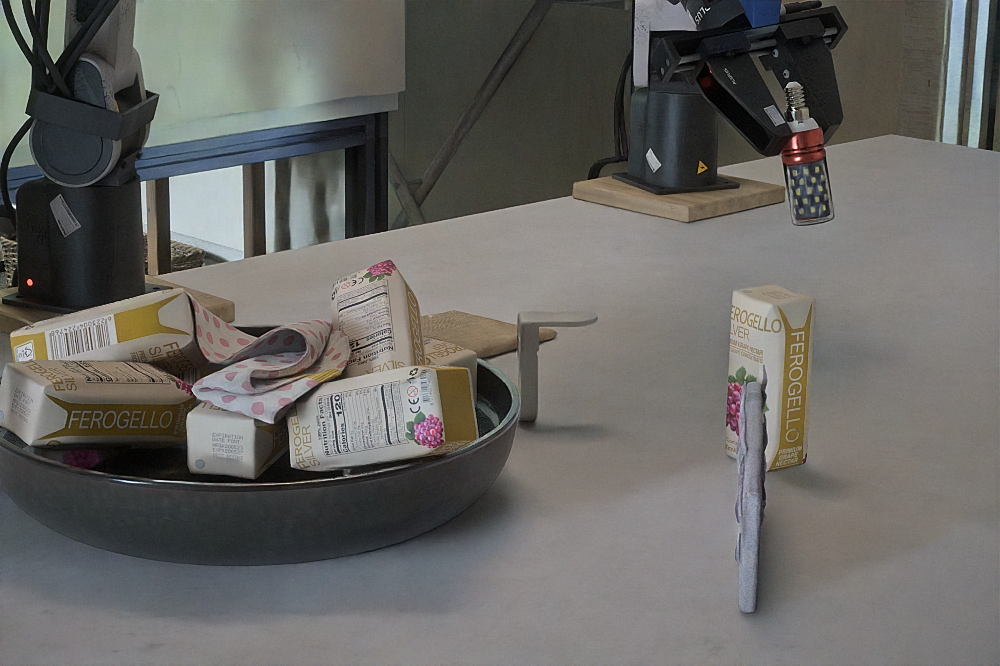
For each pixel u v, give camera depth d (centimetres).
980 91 316.6
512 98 377.3
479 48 381.1
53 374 108.1
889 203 197.1
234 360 114.4
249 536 103.1
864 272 170.4
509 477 120.7
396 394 104.7
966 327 154.3
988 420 132.6
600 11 358.5
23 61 259.0
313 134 301.2
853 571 107.6
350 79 300.1
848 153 221.8
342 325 116.5
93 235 147.4
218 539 103.1
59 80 142.2
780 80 147.7
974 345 149.6
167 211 411.0
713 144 193.4
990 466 123.9
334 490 103.0
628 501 117.1
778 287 123.2
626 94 357.6
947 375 142.2
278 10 286.6
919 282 167.4
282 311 155.7
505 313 156.1
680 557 109.1
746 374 121.6
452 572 106.6
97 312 115.9
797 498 118.0
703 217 188.5
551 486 119.3
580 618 101.2
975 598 104.3
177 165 282.8
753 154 340.3
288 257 172.3
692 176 192.7
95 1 143.7
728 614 101.9
